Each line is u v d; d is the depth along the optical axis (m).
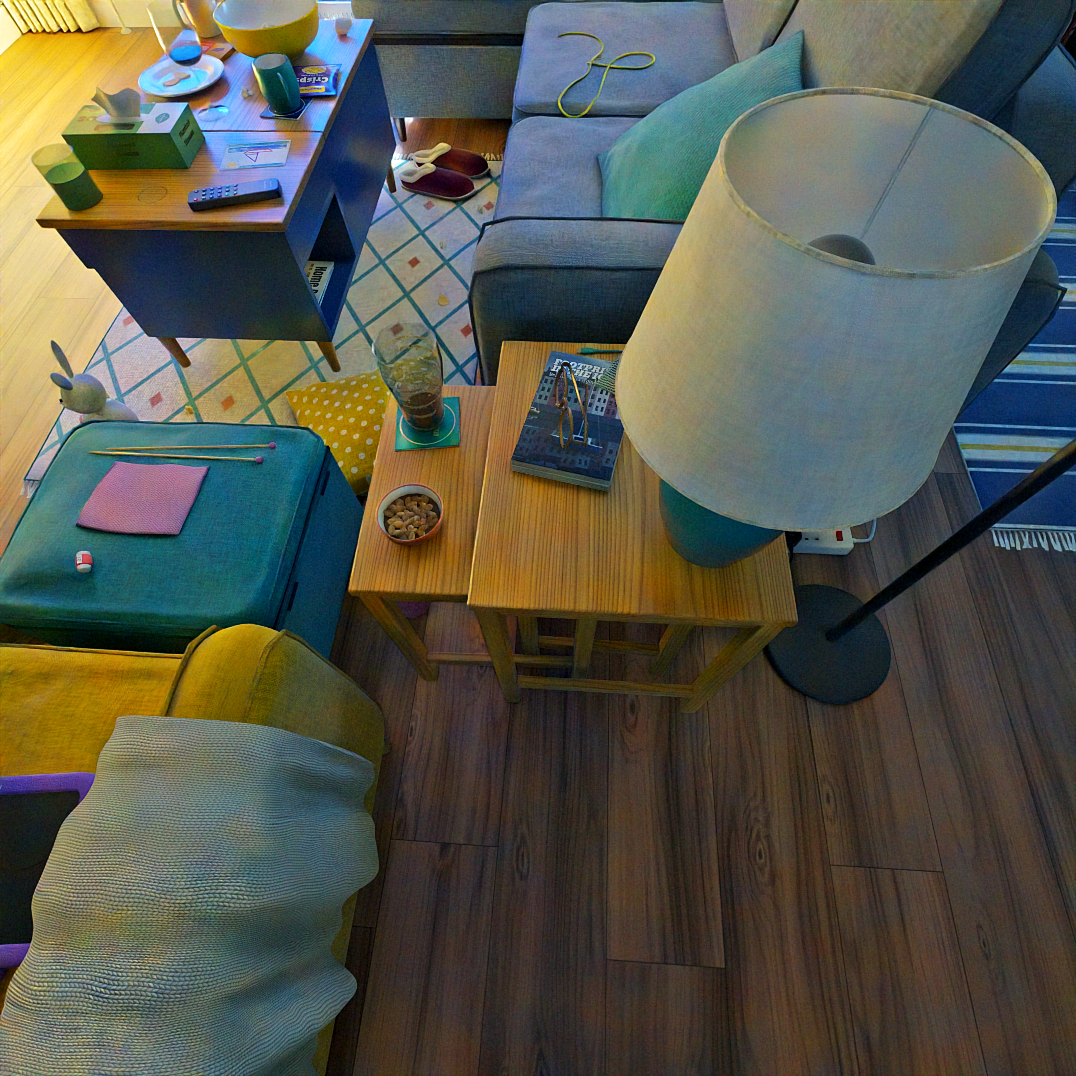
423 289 1.683
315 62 1.433
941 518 1.300
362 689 0.838
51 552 0.881
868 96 0.373
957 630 1.176
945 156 0.380
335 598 1.107
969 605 1.200
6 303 1.702
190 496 0.925
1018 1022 0.878
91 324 1.651
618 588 0.670
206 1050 0.424
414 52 1.788
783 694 1.122
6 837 0.624
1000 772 1.047
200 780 0.487
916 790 1.036
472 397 0.887
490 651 0.829
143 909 0.433
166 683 0.737
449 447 0.842
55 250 1.816
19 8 2.464
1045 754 1.060
